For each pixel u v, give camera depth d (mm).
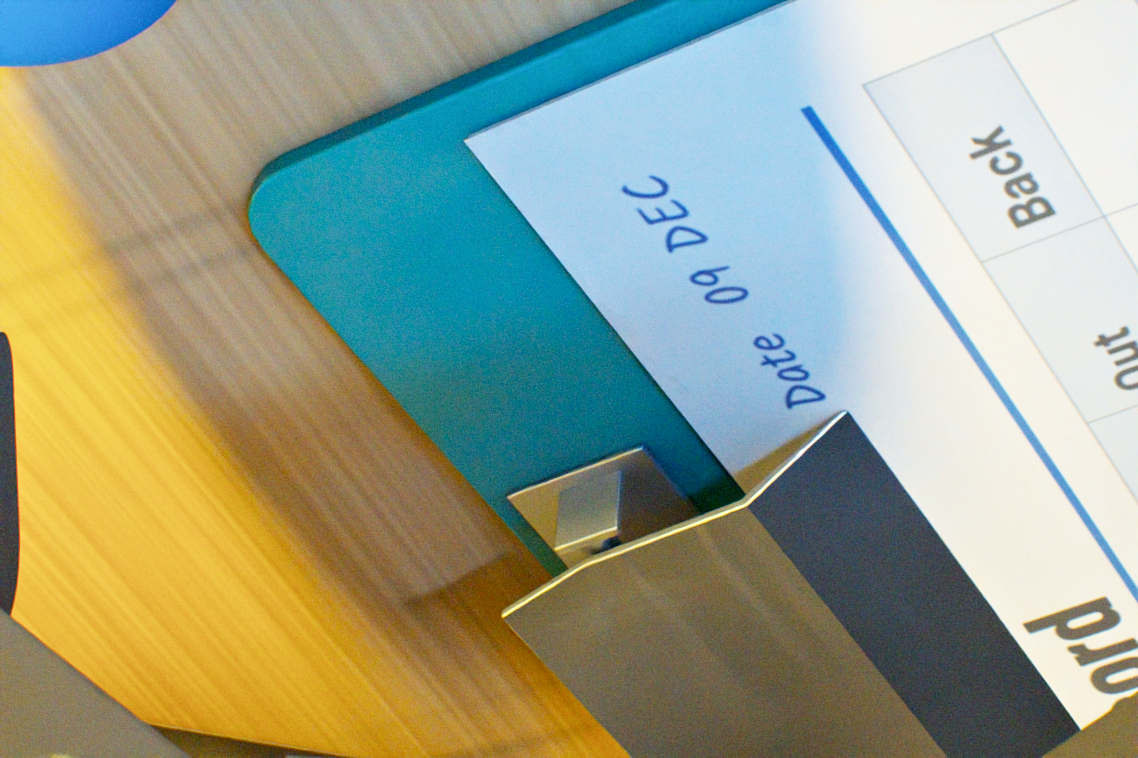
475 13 352
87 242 382
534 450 400
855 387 386
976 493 399
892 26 343
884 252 369
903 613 408
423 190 367
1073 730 434
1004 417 388
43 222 380
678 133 357
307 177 367
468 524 417
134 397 403
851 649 407
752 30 345
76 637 441
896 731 419
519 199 366
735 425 392
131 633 439
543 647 403
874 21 343
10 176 375
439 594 429
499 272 377
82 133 369
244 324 391
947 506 401
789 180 361
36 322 393
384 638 437
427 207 369
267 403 402
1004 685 423
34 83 363
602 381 390
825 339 380
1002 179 359
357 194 368
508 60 355
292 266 378
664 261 372
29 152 372
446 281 378
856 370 384
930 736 420
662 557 394
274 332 392
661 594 400
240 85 362
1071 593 413
